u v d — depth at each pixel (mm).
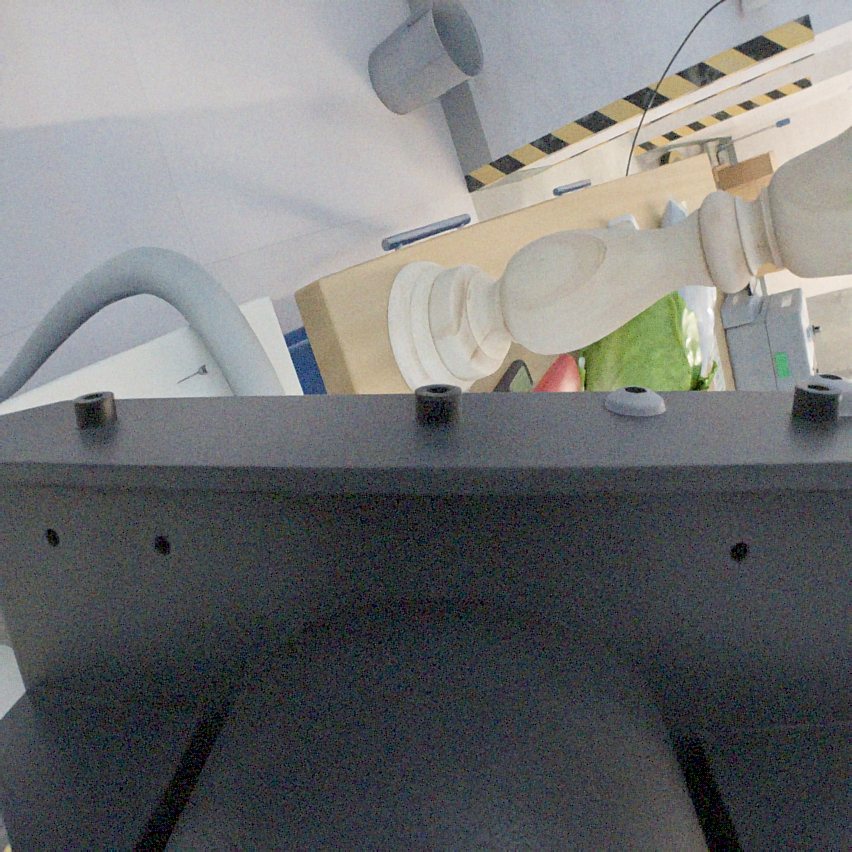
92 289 310
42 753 58
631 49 1462
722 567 53
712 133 4188
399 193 1646
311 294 356
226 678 63
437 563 56
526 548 55
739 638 55
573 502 53
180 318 1098
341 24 1544
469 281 376
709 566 53
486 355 379
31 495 60
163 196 1092
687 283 295
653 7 1387
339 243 1444
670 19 1373
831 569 52
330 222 1429
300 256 1345
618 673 54
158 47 1106
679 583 54
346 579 58
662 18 1384
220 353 250
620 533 53
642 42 1438
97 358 966
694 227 278
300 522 56
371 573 57
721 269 269
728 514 51
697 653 56
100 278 300
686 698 57
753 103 2935
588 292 312
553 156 1845
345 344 357
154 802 53
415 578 57
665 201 970
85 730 62
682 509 52
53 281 917
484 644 50
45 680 67
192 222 1137
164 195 1094
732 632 55
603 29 1486
